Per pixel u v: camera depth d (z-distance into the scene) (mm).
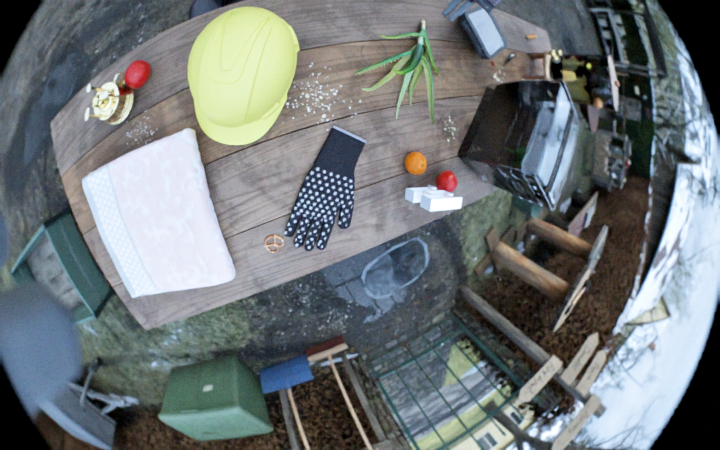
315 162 505
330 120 521
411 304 1960
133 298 449
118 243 363
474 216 1856
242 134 429
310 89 455
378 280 1718
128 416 1348
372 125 531
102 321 1016
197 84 271
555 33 1542
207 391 1174
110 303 1025
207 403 1076
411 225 671
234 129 416
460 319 2061
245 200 492
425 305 2041
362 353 1998
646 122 1948
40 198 552
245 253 532
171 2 618
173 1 621
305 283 1513
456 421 5880
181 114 376
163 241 409
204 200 421
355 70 469
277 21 273
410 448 1091
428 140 595
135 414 1380
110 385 1153
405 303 1925
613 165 2522
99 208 320
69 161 268
